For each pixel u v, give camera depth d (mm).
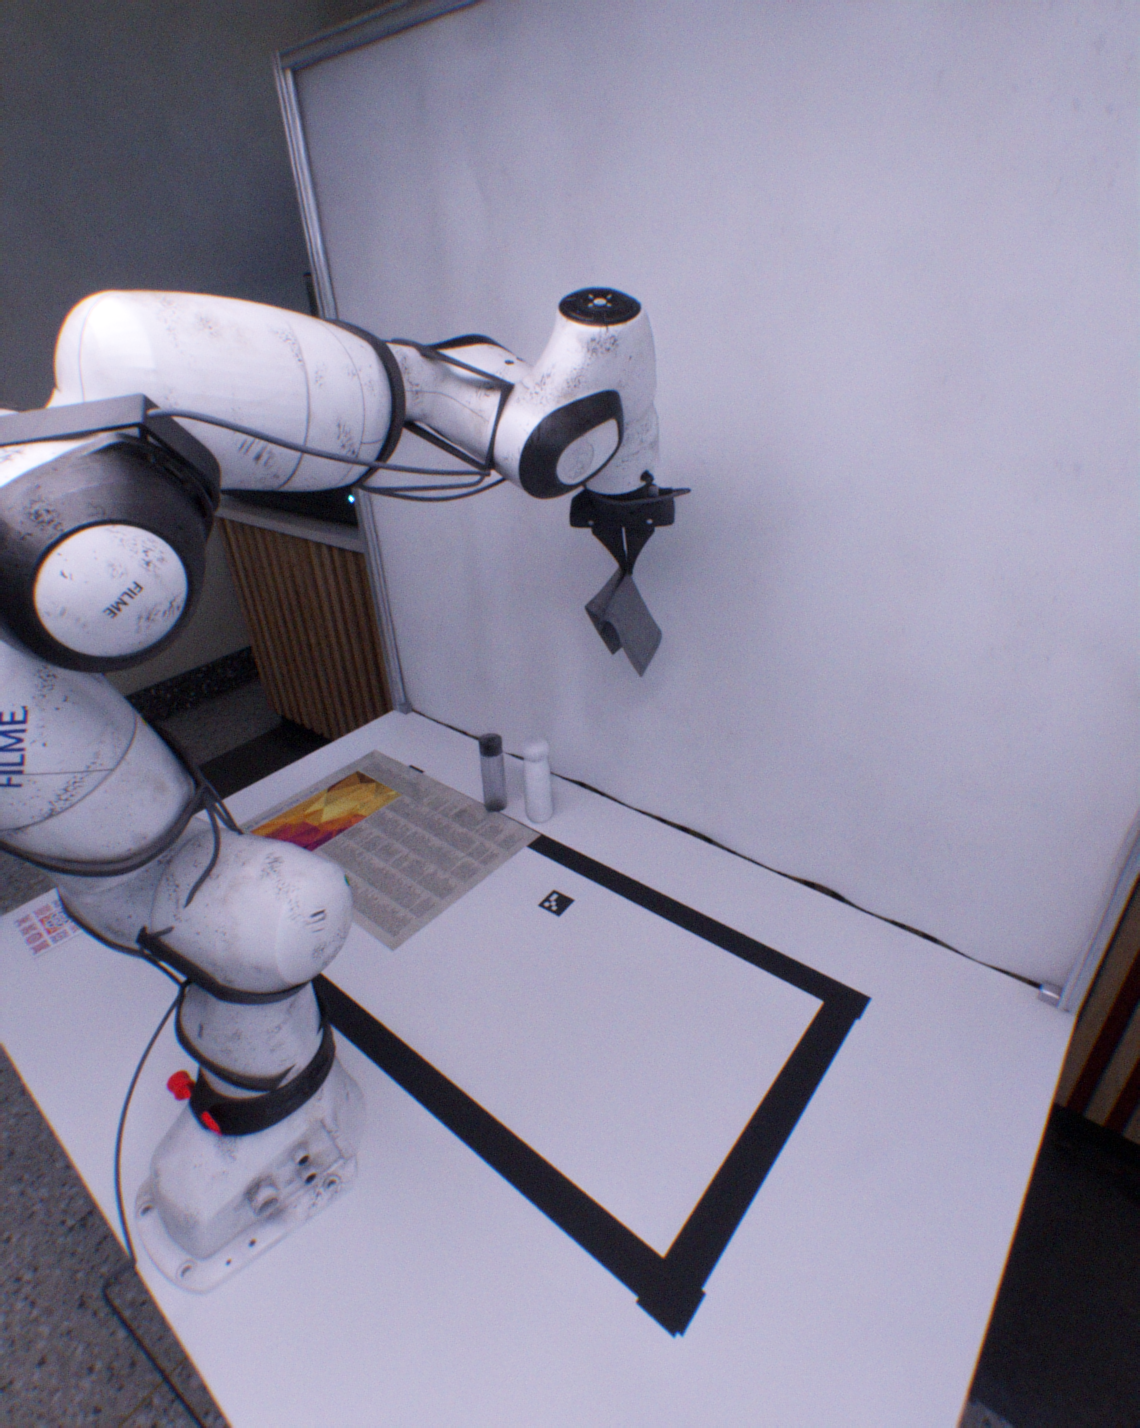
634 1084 805
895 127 643
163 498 371
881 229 680
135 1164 760
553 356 617
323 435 457
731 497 889
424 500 626
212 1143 674
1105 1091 1328
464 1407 580
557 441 615
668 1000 895
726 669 995
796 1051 827
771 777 1014
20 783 418
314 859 587
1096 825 771
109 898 545
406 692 1544
